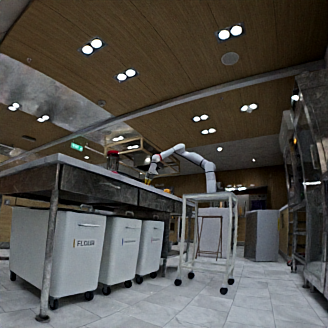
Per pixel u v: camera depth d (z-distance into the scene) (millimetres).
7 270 1765
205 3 1118
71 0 1416
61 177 1035
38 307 1067
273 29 1028
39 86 2866
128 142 4628
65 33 1835
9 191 1460
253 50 1372
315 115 723
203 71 1972
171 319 920
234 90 2101
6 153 6523
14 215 1552
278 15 879
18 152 6308
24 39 1949
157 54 1921
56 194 1024
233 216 3907
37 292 1313
